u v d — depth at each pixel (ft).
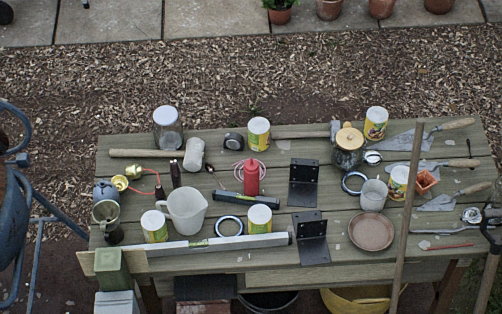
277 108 12.107
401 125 8.583
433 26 13.295
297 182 8.095
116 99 12.323
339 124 8.420
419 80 12.500
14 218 7.338
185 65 12.732
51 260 10.452
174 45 13.023
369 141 8.445
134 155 8.265
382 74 12.568
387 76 12.535
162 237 7.553
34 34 13.258
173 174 7.647
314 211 7.863
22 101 12.270
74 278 10.276
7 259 7.470
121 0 13.778
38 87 12.446
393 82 12.472
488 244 7.606
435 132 8.513
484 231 7.216
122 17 13.495
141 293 7.919
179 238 7.694
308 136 8.417
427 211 7.859
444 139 8.449
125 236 7.717
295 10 13.552
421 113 12.043
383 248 7.497
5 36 13.232
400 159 8.285
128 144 8.461
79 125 11.939
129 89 12.454
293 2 12.811
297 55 12.846
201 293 8.448
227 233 7.724
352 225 7.717
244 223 7.796
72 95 12.354
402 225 7.154
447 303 8.615
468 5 13.574
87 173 11.363
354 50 12.958
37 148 11.666
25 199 8.305
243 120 11.988
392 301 7.860
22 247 7.929
